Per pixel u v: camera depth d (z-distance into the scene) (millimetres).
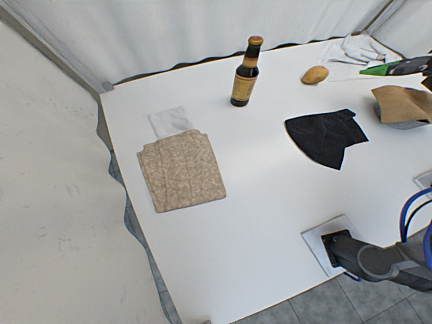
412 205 381
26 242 160
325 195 392
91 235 256
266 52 599
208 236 357
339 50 613
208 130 459
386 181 405
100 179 332
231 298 309
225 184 403
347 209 379
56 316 133
